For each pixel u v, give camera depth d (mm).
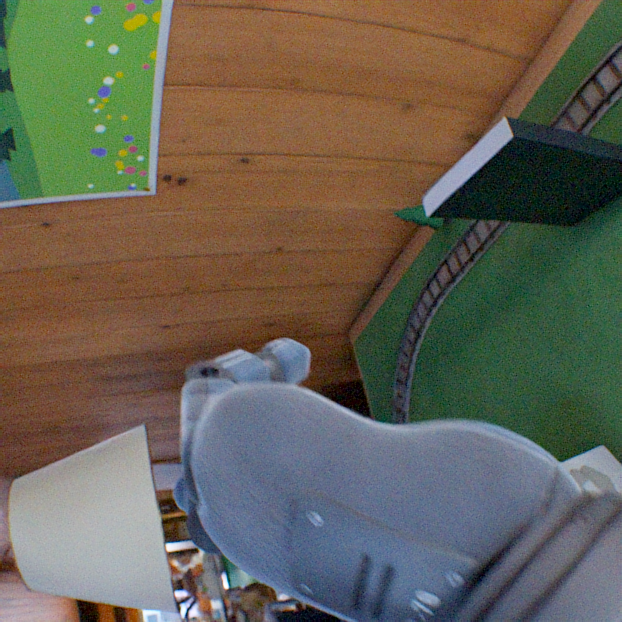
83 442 1532
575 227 561
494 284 719
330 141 658
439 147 714
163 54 465
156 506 787
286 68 529
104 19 402
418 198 823
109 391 1225
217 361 175
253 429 110
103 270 784
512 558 81
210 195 699
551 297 615
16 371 1000
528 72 584
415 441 100
